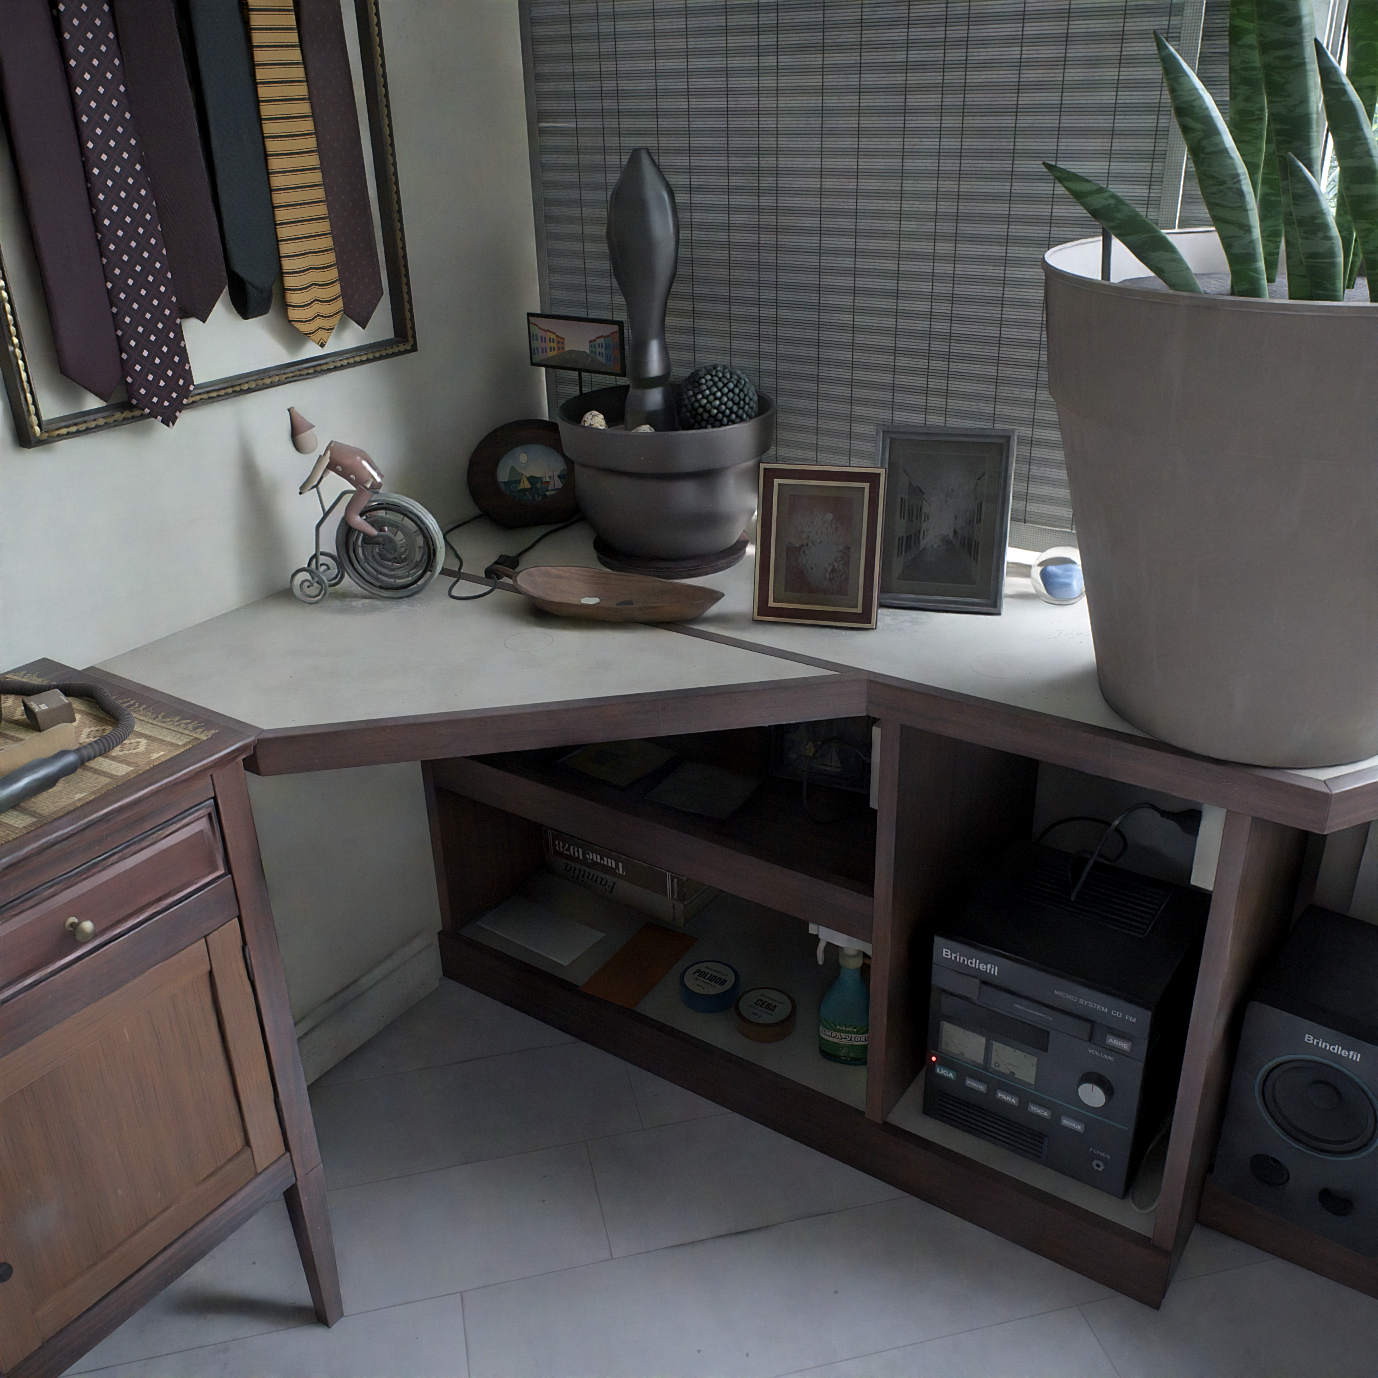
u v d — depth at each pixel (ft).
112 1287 4.231
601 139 6.048
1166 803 6.163
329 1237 5.056
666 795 6.012
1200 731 4.052
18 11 4.161
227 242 4.967
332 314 5.438
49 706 4.198
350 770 6.278
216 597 5.419
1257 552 3.603
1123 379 3.610
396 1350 5.104
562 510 6.335
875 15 5.121
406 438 6.097
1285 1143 5.047
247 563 5.510
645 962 6.782
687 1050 6.232
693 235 5.956
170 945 4.106
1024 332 5.248
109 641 5.056
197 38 4.685
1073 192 3.549
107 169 4.511
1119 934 5.280
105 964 3.922
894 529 5.241
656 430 5.584
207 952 4.253
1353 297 4.041
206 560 5.339
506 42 6.060
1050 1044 5.183
